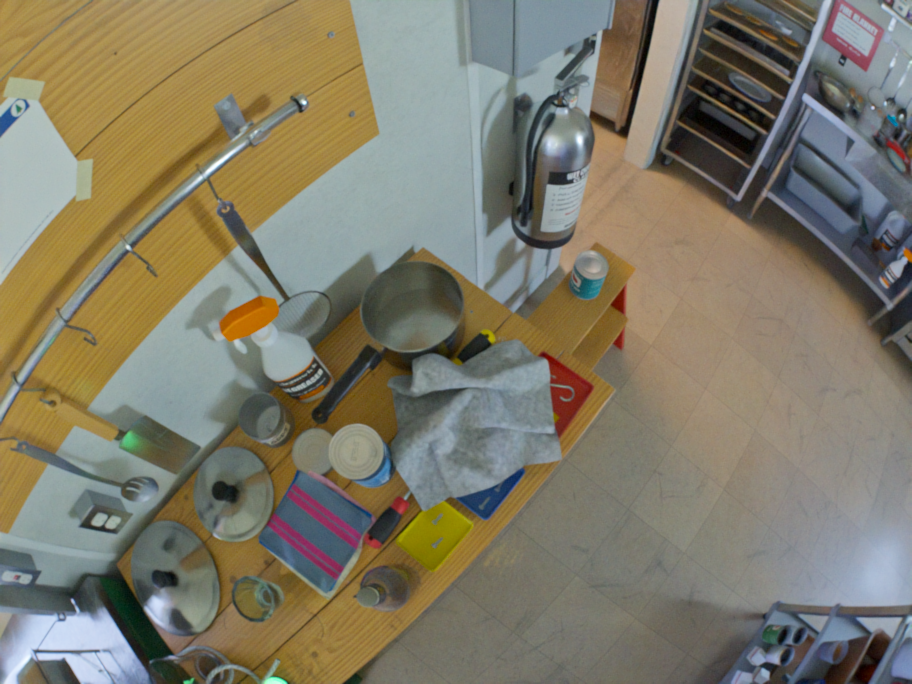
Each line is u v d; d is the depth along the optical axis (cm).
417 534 70.3
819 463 143.0
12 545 40.7
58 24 18.0
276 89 44.7
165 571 64.9
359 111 57.6
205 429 76.1
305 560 68.6
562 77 75.7
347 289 87.7
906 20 62.3
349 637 62.7
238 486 72.9
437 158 82.7
